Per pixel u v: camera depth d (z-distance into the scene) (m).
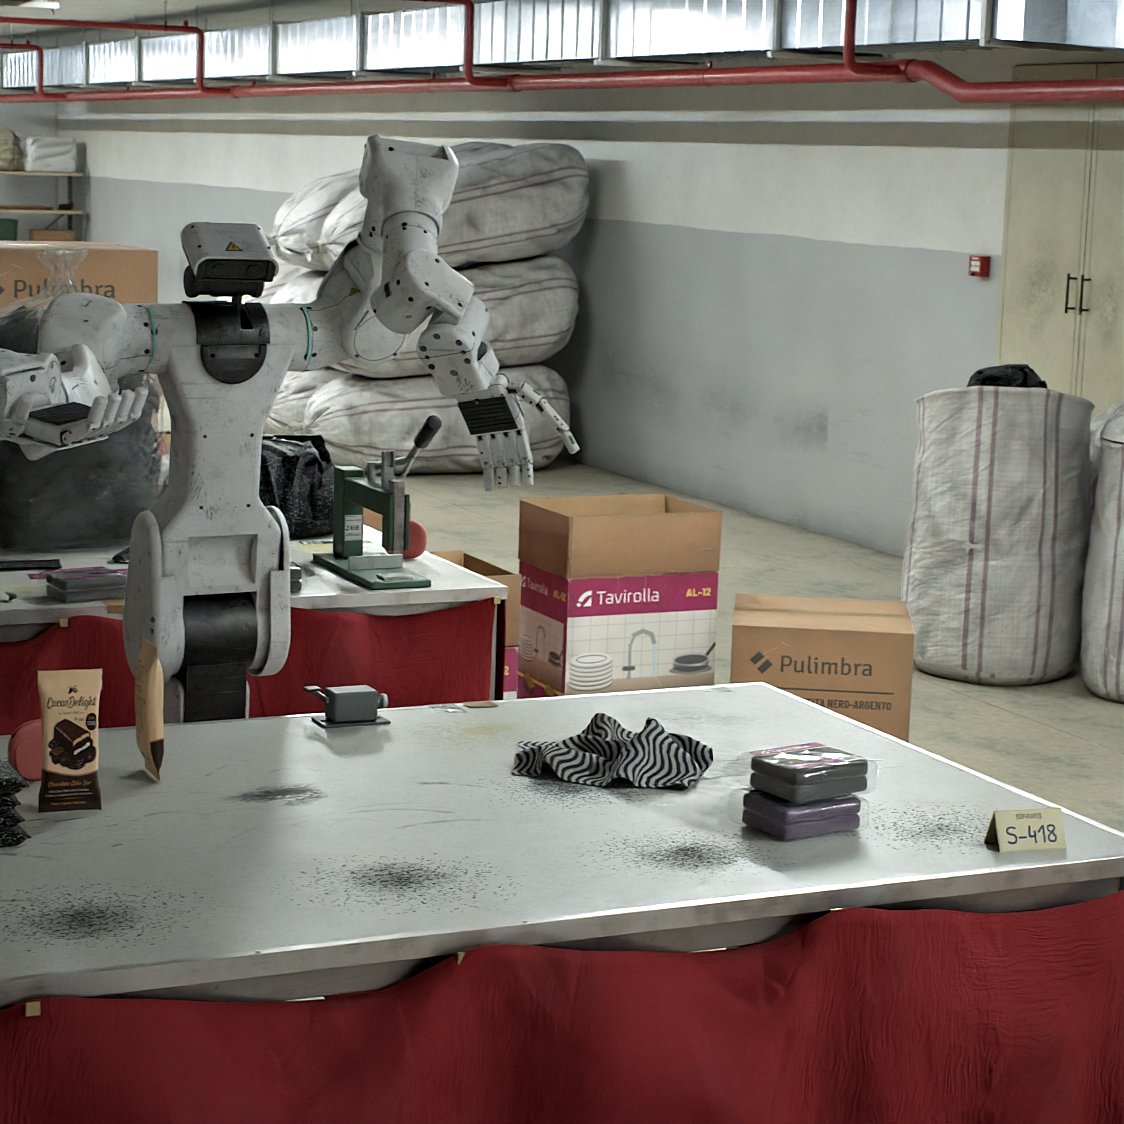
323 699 3.516
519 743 3.420
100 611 4.336
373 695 3.511
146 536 3.633
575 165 13.485
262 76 16.016
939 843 2.990
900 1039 2.798
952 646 8.457
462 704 3.656
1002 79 10.273
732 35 10.107
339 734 3.449
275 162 19.003
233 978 2.495
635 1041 2.644
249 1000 2.526
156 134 22.017
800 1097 2.774
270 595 3.706
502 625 4.758
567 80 11.761
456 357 3.320
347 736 3.439
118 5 17.067
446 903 2.692
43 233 24.273
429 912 2.658
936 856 2.934
